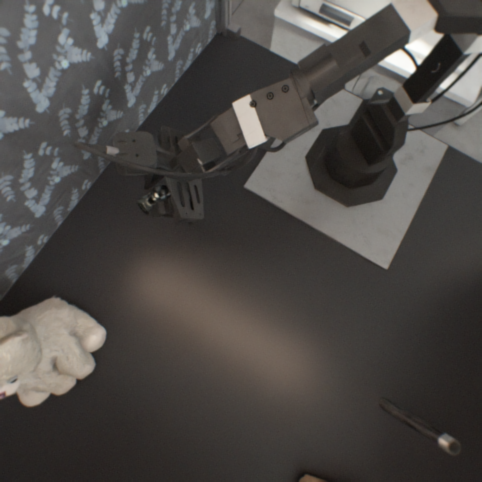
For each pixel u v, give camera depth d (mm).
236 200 662
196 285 616
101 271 617
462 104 1146
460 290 630
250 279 622
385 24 286
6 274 574
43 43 398
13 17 347
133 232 638
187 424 555
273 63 752
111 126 614
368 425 563
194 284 616
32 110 438
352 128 594
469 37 339
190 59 733
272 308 610
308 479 513
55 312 516
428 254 646
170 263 625
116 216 645
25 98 418
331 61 301
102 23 461
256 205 661
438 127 1306
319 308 613
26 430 543
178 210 398
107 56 506
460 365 594
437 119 1274
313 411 566
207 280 619
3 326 397
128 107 628
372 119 549
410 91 445
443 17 264
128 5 485
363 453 551
